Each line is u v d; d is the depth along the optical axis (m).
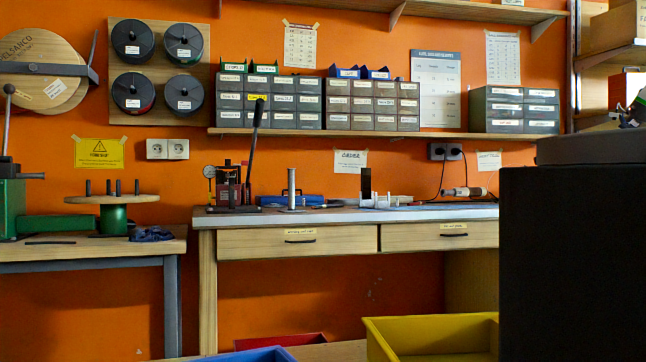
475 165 2.425
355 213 1.624
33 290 1.911
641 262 0.126
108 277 1.983
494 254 1.965
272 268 2.161
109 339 1.987
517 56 2.480
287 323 2.182
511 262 0.173
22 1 1.889
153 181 2.024
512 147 2.480
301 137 2.189
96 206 1.968
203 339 1.530
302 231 1.596
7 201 1.521
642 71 2.653
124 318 2.001
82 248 1.415
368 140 2.273
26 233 1.670
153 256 1.497
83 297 1.959
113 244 1.454
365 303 2.279
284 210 1.659
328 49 2.217
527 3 2.493
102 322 1.979
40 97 1.744
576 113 2.526
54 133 1.924
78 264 1.442
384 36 2.288
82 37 1.947
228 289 2.111
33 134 1.905
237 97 1.946
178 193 2.051
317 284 2.216
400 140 2.316
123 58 1.940
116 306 1.992
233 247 1.538
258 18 2.131
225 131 1.928
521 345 0.166
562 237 0.148
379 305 2.298
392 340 0.438
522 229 0.165
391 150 2.305
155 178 2.026
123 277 1.998
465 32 2.401
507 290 0.176
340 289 2.246
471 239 1.762
